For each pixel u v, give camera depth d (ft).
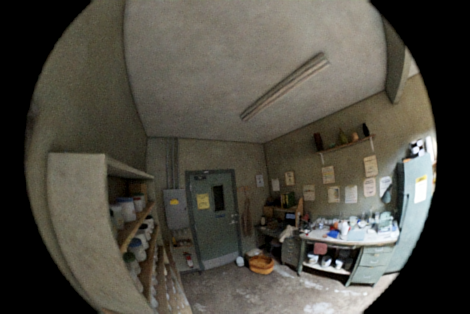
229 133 7.025
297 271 3.802
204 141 7.490
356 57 1.237
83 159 0.433
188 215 5.942
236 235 6.926
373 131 2.714
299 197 6.672
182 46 1.680
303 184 6.514
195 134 6.593
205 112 4.514
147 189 2.972
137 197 1.805
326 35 1.116
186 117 4.666
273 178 8.850
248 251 6.951
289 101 4.061
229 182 7.662
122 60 1.308
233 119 5.355
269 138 8.664
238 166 8.251
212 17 1.139
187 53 1.893
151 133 5.522
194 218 6.061
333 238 2.808
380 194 2.161
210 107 4.218
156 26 1.013
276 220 7.335
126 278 0.320
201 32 1.442
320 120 5.498
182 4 0.735
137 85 2.336
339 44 1.174
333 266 2.354
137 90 2.514
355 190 3.531
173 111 4.065
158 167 5.813
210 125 5.717
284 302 1.881
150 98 3.042
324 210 4.976
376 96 2.167
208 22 1.239
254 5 0.885
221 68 2.501
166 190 5.453
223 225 6.731
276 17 1.085
